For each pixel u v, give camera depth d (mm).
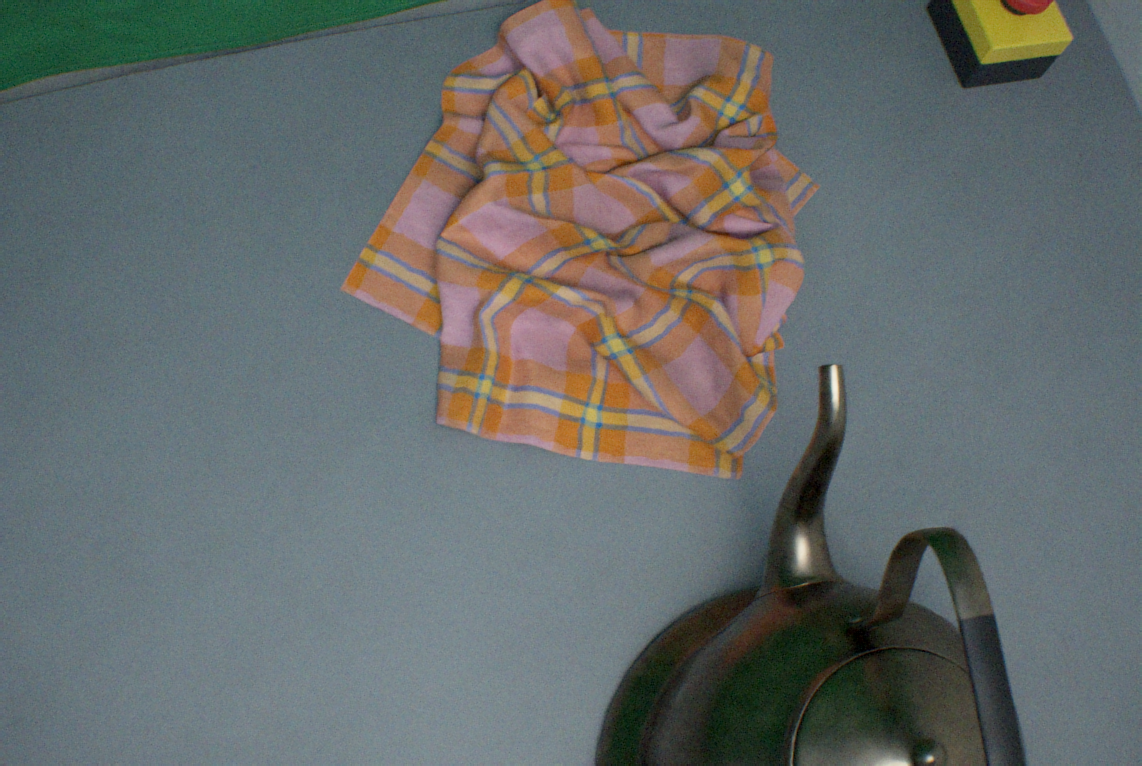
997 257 871
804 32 902
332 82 827
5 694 673
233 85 814
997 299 860
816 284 839
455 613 734
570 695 730
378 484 750
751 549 775
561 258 803
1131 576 813
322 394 761
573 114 844
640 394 793
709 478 785
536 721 722
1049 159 906
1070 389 848
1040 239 882
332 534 736
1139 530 825
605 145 833
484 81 824
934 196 877
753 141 815
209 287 769
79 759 670
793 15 905
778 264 798
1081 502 823
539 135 796
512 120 798
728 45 871
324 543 733
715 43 873
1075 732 773
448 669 723
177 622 704
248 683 701
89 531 711
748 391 778
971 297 857
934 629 642
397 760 702
